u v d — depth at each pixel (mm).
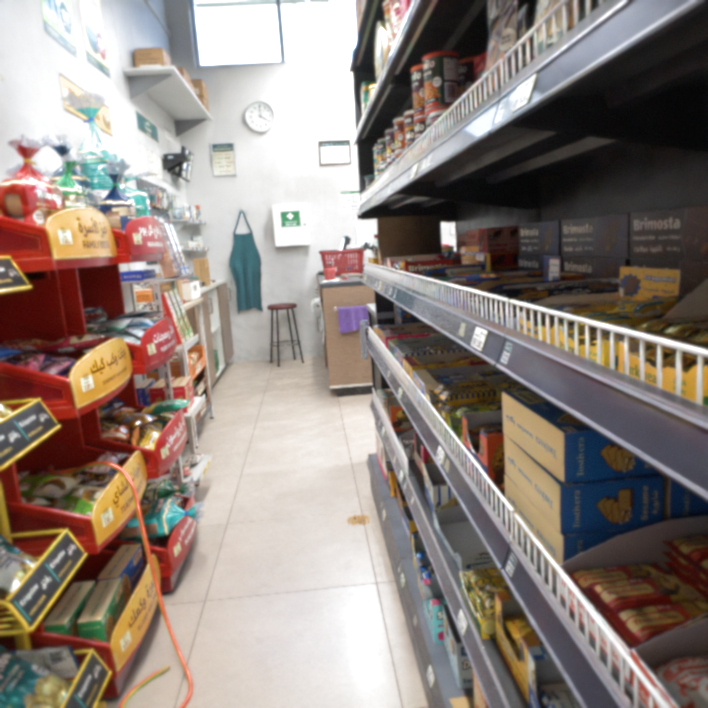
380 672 1704
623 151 1275
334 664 1750
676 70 598
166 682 1722
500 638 1062
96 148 2066
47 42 3000
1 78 2496
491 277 1231
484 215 2313
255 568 2306
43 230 1421
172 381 2929
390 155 1876
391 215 2720
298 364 6259
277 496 2962
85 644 1610
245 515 2774
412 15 1160
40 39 2919
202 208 6301
